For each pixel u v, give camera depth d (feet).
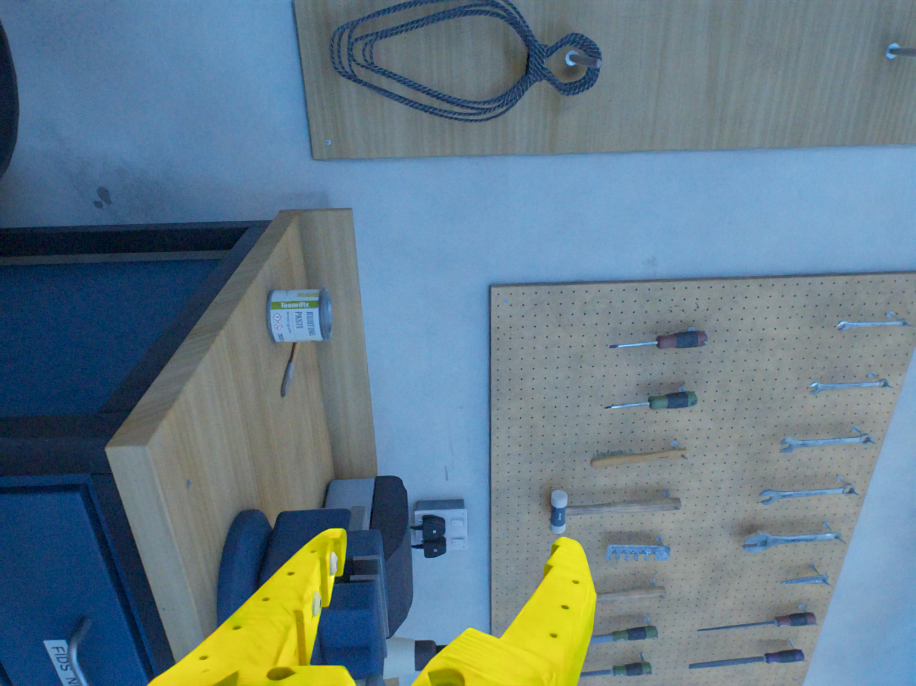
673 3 3.594
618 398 4.752
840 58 3.763
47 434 1.880
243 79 3.723
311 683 0.341
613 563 5.501
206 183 3.978
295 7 3.519
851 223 4.285
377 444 4.911
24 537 2.043
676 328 4.512
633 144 3.931
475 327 4.504
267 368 2.975
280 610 0.460
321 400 4.214
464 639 0.382
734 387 4.755
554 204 4.136
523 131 3.867
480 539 5.389
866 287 4.436
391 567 3.760
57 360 2.621
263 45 3.649
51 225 4.051
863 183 4.167
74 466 1.907
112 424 1.919
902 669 6.412
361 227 4.147
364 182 4.019
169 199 4.012
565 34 3.640
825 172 4.123
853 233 4.318
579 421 4.828
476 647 0.375
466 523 5.110
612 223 4.211
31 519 2.013
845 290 4.439
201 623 2.098
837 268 4.427
